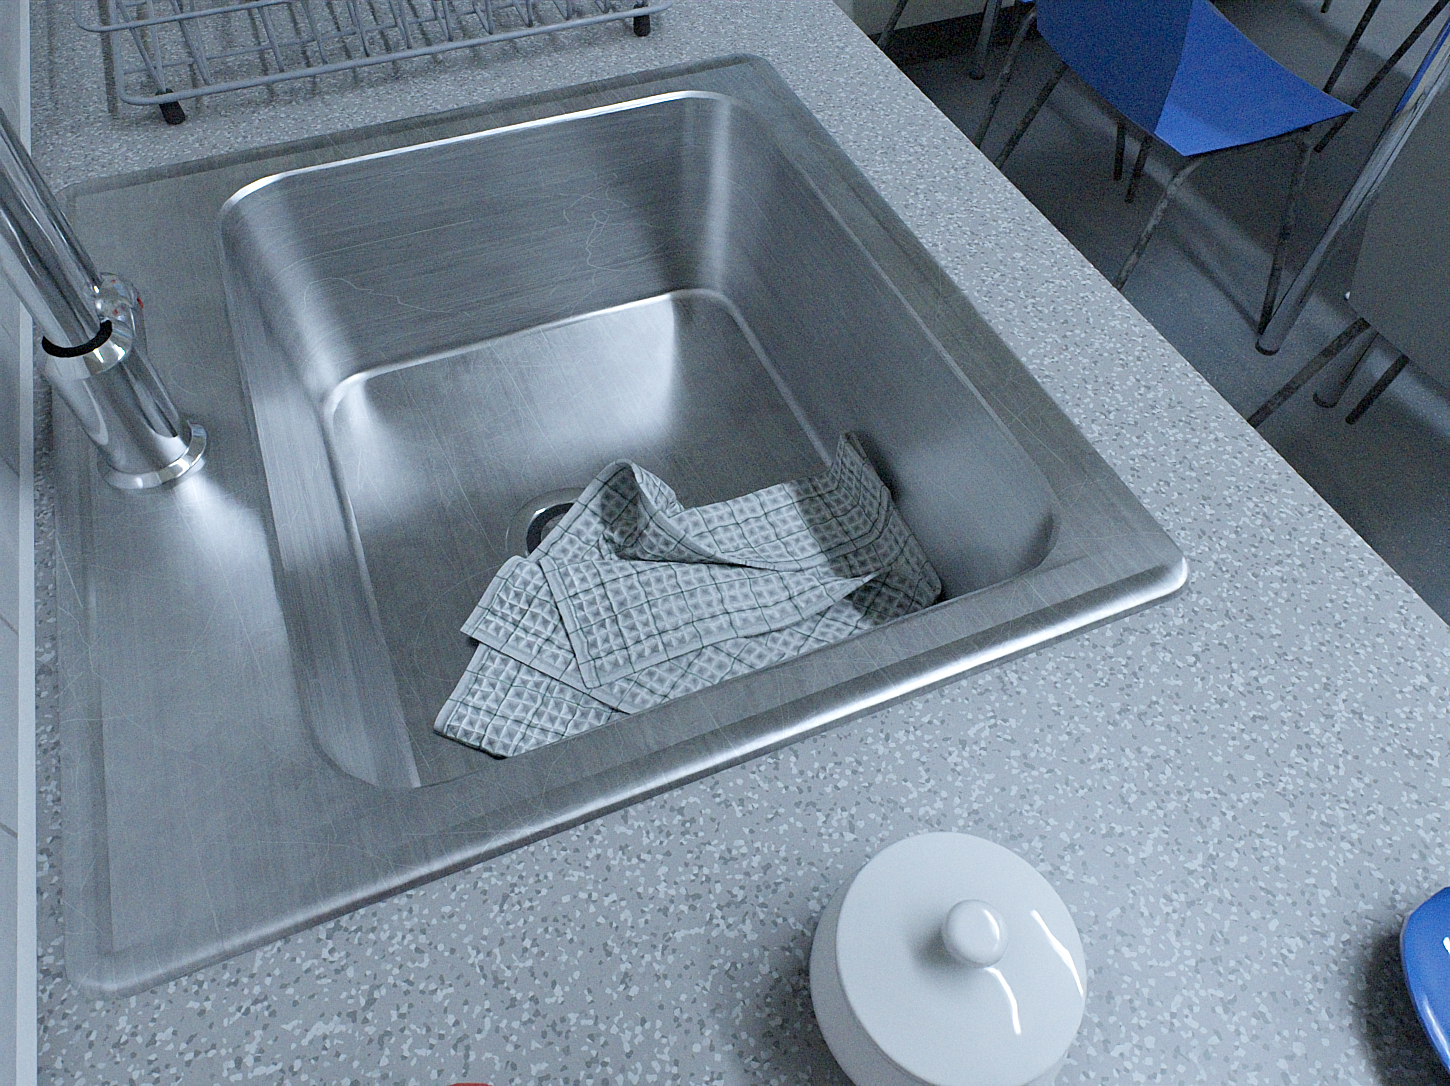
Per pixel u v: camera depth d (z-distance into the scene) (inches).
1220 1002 14.64
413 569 27.17
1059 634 18.21
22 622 18.06
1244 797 16.52
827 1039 12.97
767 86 29.34
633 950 14.96
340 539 26.19
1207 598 18.87
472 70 29.86
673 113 29.46
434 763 23.83
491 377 31.61
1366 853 15.99
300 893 15.26
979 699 17.54
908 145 27.78
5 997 14.03
